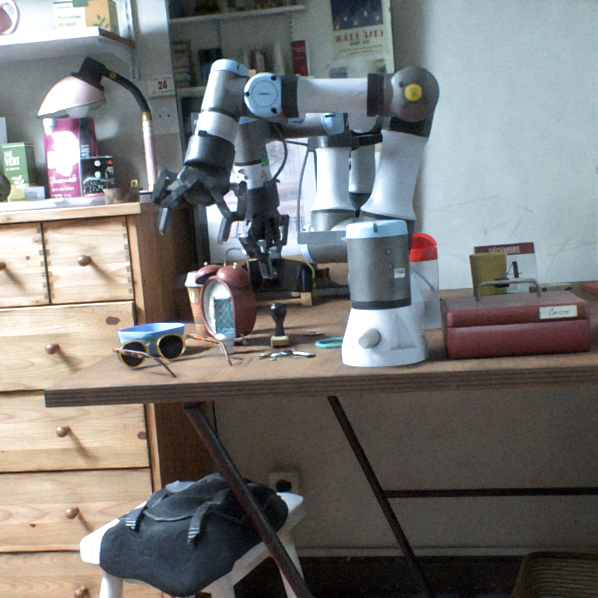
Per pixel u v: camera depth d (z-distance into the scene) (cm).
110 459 208.2
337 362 147.8
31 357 207.3
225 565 147.6
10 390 209.1
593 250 225.6
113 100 240.3
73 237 203.8
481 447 235.8
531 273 206.9
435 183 229.6
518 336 140.8
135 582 165.4
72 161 234.6
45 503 212.5
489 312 140.7
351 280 145.0
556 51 221.5
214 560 148.0
